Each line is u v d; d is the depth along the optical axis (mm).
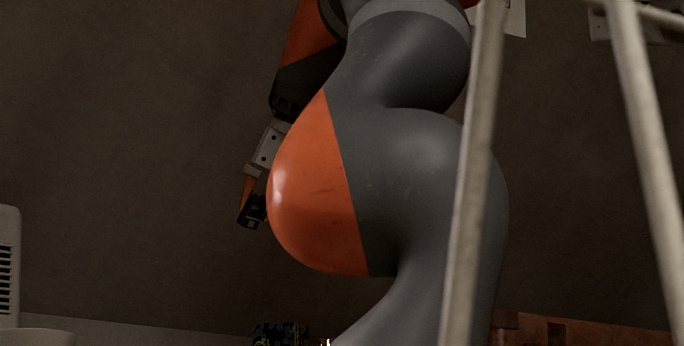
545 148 3161
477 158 1063
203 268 2965
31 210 2757
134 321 2957
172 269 2937
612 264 3385
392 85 2057
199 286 2980
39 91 2655
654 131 986
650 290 3468
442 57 2094
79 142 2733
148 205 2851
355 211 1944
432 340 1918
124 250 2875
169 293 2960
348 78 2045
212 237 2940
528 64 3046
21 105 2654
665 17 1142
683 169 3339
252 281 3025
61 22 2612
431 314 1922
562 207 3253
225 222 2936
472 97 1066
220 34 2746
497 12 1064
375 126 1965
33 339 2249
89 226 2821
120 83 2711
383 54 2065
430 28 2093
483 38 1064
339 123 1982
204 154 2848
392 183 1937
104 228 2836
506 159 3135
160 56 2718
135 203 2838
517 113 3092
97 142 2747
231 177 2895
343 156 1952
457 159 1952
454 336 1063
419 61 2077
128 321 2952
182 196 2871
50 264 2825
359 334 1934
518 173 3164
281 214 1978
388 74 2055
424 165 1940
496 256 1971
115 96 2719
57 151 2723
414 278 1937
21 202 2741
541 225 3253
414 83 2078
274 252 3014
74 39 2636
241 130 2856
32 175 2725
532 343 2591
